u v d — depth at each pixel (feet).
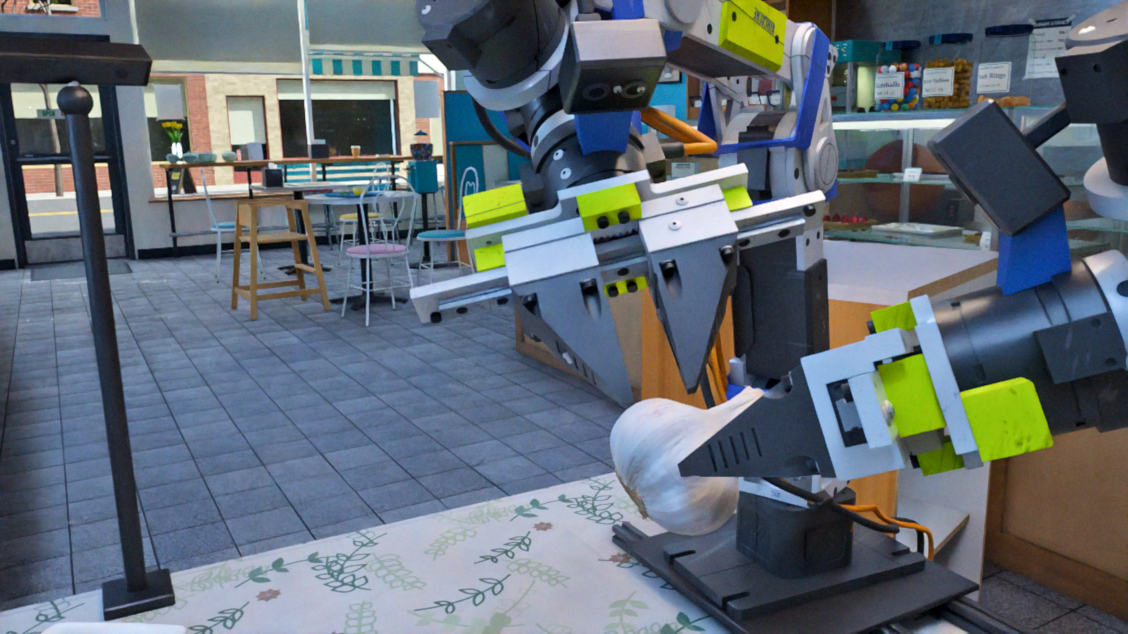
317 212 31.267
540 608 2.643
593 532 3.139
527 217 1.407
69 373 14.546
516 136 1.682
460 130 25.676
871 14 17.446
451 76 33.251
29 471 10.211
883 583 2.575
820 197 1.388
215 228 23.573
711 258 1.323
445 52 1.391
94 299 2.522
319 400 12.752
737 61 1.982
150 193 28.484
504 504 3.394
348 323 18.031
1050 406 0.967
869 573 2.569
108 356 2.560
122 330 17.810
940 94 8.156
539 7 1.411
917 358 0.887
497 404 12.386
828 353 0.905
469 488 9.451
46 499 9.393
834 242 7.160
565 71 1.351
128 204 28.201
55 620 2.632
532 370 14.137
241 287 19.755
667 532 2.933
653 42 1.298
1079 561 6.974
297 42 30.236
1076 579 6.966
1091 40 0.868
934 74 8.169
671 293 1.314
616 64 1.284
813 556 2.548
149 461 10.452
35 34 26.210
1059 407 0.966
